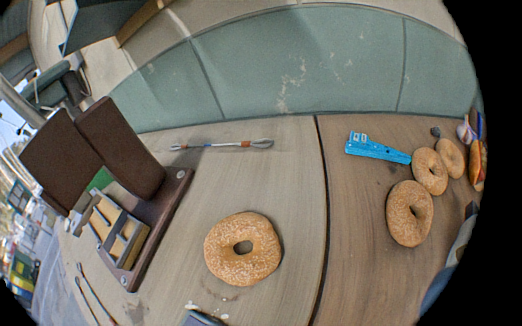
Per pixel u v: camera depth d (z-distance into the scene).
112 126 0.167
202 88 0.333
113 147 0.169
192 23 0.221
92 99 0.526
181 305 0.099
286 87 0.267
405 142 0.131
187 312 0.085
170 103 0.398
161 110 0.431
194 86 0.335
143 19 0.215
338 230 0.117
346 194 0.142
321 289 0.081
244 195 0.202
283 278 0.103
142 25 0.232
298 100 0.277
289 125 0.283
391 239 0.069
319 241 0.118
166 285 0.123
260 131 0.300
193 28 0.229
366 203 0.119
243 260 0.114
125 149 0.187
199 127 0.405
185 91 0.353
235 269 0.107
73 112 0.605
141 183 0.209
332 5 0.120
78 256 0.166
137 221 0.169
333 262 0.093
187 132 0.408
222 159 0.275
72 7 0.157
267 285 0.103
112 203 0.216
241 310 0.086
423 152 0.080
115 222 0.188
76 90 0.406
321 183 0.170
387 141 0.156
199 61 0.283
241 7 0.179
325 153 0.204
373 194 0.121
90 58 0.339
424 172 0.069
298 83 0.252
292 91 0.268
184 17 0.213
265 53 0.233
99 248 0.166
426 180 0.063
